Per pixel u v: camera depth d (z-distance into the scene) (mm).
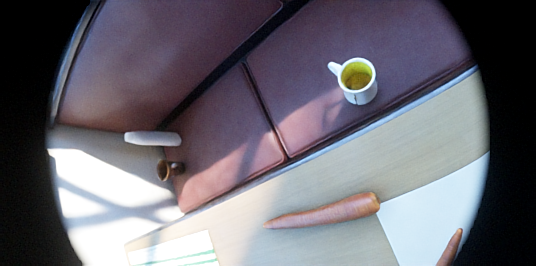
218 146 757
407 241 209
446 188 192
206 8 472
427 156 206
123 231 659
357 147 247
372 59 485
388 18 463
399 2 454
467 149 184
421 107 211
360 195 225
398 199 218
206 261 371
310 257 271
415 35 433
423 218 203
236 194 344
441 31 403
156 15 444
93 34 408
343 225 250
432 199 199
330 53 550
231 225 347
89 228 568
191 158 831
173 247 429
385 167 229
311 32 572
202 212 386
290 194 291
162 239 459
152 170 878
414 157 213
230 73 742
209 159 778
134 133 708
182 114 892
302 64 593
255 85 689
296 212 274
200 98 829
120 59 509
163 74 609
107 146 755
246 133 688
